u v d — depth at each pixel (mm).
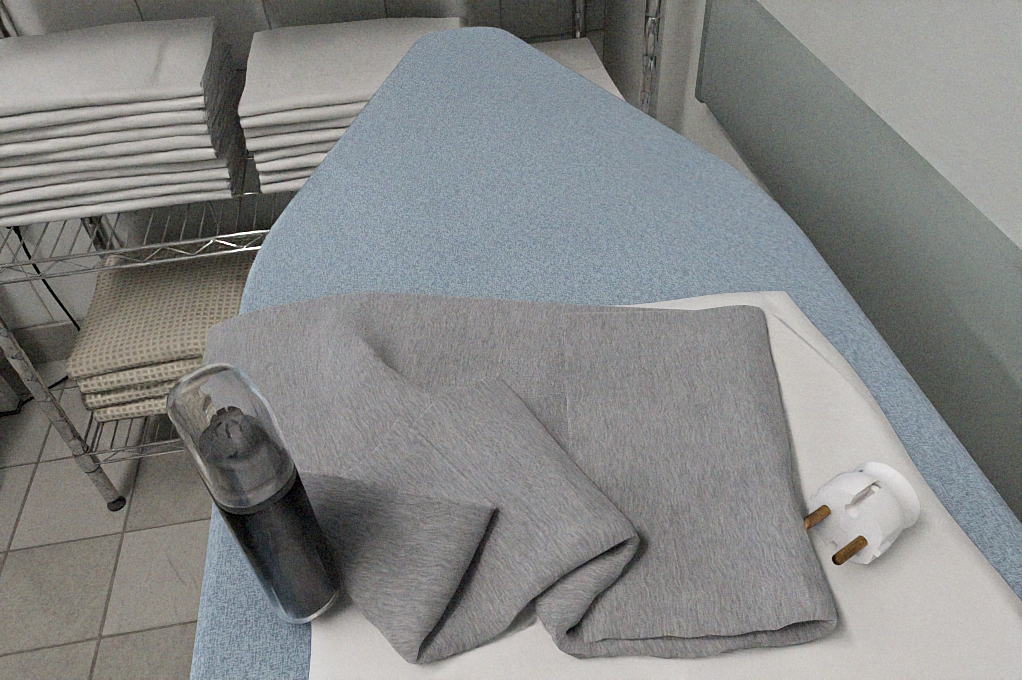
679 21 1072
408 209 562
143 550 1381
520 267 509
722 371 411
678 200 556
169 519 1426
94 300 1407
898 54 612
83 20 1284
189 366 1324
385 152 621
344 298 488
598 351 437
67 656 1246
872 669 312
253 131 1096
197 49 1123
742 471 358
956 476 378
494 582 331
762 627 308
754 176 906
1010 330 504
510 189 575
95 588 1331
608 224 539
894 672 311
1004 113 512
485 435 372
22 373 1195
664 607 318
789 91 747
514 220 547
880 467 345
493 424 376
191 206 1545
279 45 1197
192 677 325
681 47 1079
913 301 600
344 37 1209
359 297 488
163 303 1365
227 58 1225
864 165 641
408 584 320
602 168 591
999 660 312
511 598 323
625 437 387
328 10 1338
